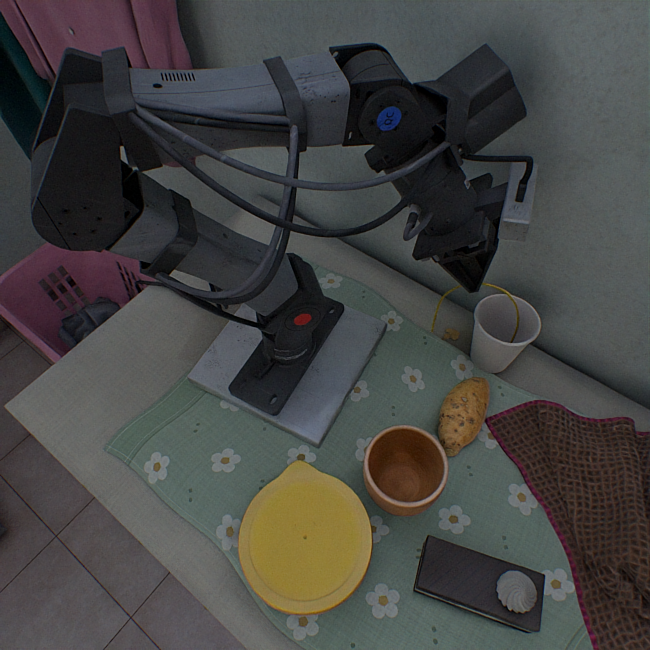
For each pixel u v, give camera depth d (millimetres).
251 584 490
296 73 391
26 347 1696
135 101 330
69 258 1605
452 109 423
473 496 600
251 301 541
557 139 503
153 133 332
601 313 616
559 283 626
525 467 609
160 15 664
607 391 674
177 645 1212
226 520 594
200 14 703
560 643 517
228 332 718
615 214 519
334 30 582
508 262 655
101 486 626
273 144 399
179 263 459
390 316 746
